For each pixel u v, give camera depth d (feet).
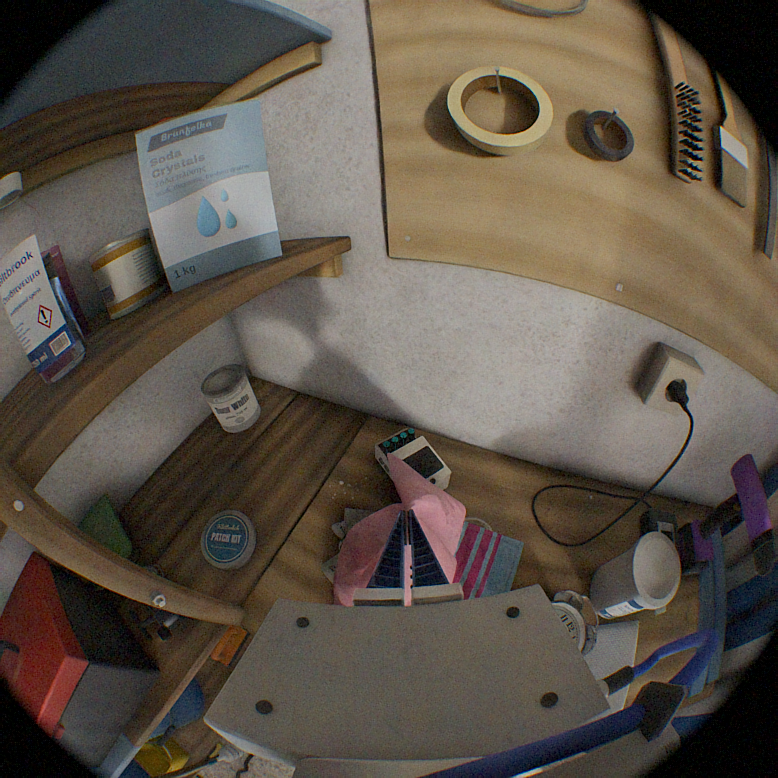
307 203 1.120
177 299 0.696
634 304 0.675
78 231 0.685
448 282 1.098
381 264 1.187
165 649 0.666
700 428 0.700
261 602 0.975
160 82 0.361
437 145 0.697
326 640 0.266
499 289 1.006
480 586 0.981
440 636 0.257
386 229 1.062
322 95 0.700
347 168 0.931
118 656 0.406
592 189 0.534
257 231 0.832
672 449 0.874
